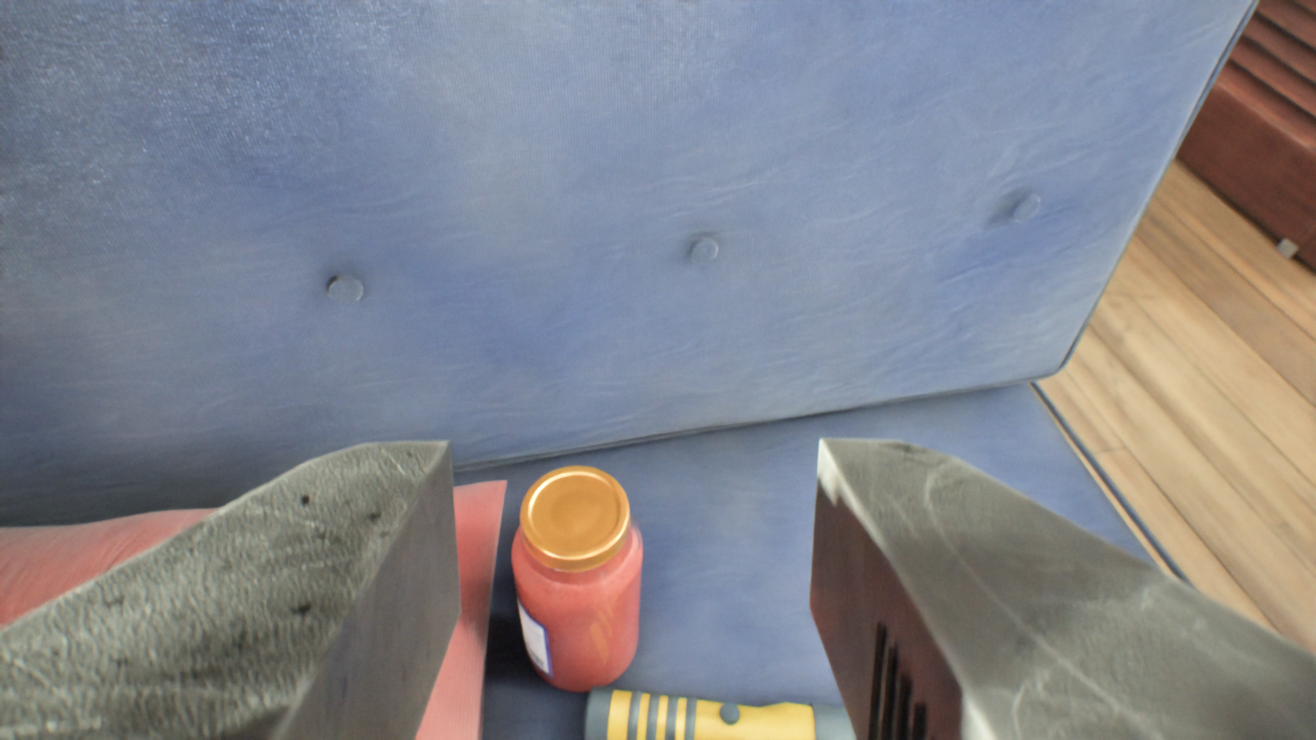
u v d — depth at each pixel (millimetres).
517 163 493
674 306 594
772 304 605
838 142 527
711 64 475
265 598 72
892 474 94
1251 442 1349
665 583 624
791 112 505
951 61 513
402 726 85
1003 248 627
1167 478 1298
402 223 506
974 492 91
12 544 526
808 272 592
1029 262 640
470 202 504
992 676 62
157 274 491
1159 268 1616
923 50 504
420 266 532
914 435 745
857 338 648
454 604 107
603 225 538
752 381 661
